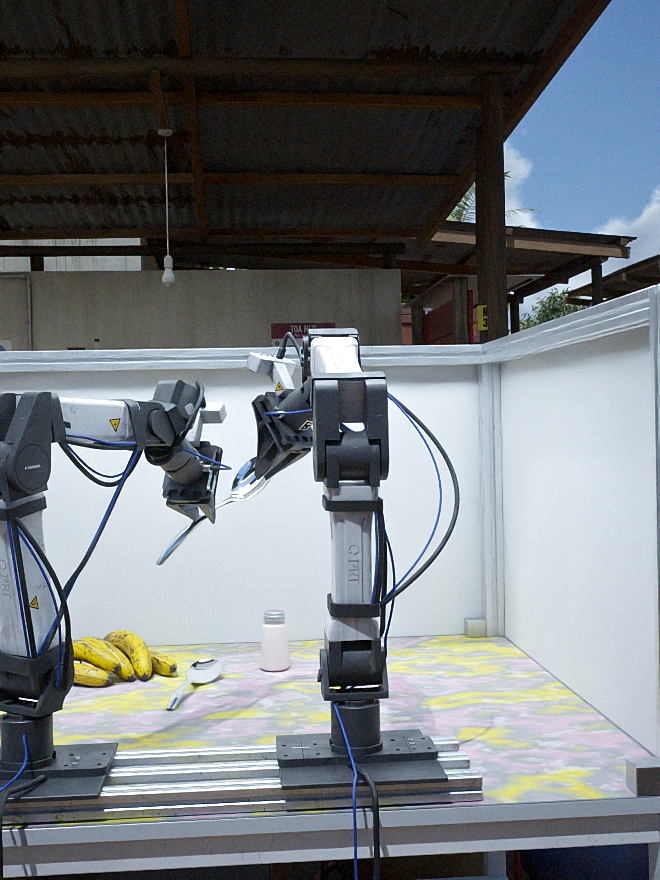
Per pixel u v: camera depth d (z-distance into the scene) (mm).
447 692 1747
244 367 2144
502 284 4105
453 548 2217
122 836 1197
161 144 5381
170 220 6878
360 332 6849
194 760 1350
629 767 1269
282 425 1558
